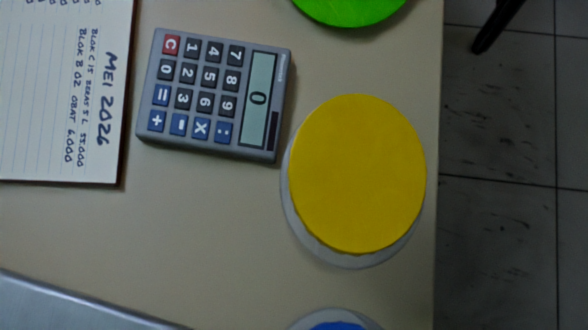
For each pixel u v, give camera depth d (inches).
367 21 20.74
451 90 57.62
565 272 53.44
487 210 54.92
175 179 20.29
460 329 52.68
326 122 13.63
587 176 55.29
